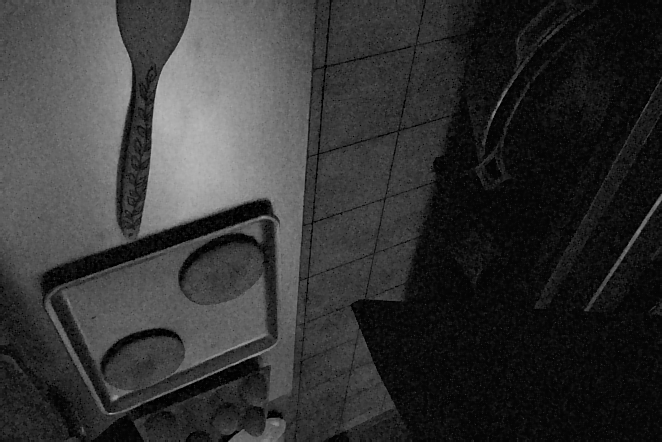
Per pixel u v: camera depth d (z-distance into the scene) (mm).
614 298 1816
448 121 2278
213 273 733
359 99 1978
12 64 463
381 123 2109
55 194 563
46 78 483
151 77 514
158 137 574
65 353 726
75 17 461
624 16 1737
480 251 2462
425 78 2057
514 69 1604
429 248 2642
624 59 1904
